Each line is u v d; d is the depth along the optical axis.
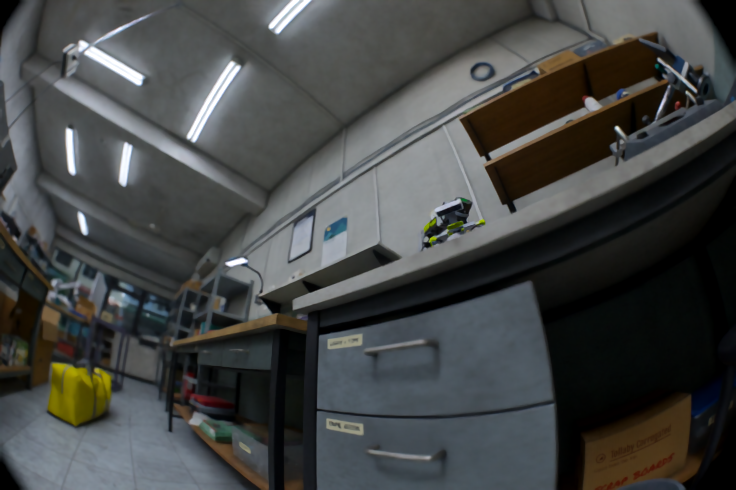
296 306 0.546
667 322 0.366
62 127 1.605
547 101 0.794
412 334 0.359
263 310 2.140
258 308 2.211
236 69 1.781
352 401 0.374
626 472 0.146
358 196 1.826
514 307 0.274
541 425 0.186
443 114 1.546
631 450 0.171
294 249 2.150
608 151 0.623
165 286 5.900
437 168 1.401
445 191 1.296
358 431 0.339
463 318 0.316
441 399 0.285
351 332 0.442
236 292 2.637
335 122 2.469
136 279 5.367
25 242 1.901
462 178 1.249
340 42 1.727
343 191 1.998
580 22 0.814
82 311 1.995
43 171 2.013
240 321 2.288
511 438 0.201
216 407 1.290
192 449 1.026
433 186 1.369
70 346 1.618
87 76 1.258
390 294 0.430
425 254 0.372
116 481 0.313
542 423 0.187
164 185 3.046
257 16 1.429
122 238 4.236
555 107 0.809
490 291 0.468
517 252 0.305
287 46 1.721
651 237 0.293
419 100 1.818
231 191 2.886
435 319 0.344
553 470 0.145
